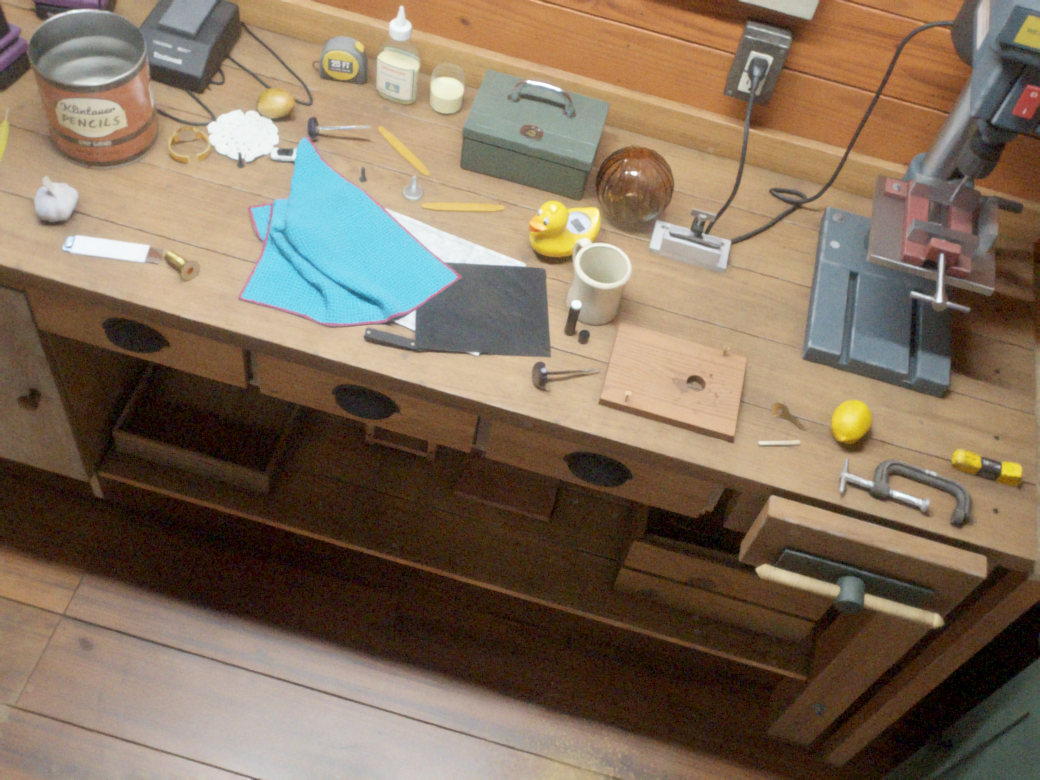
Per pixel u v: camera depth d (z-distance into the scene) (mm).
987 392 1712
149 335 1687
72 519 2365
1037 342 1836
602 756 2240
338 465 2226
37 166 1705
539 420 1580
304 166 1762
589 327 1677
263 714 2196
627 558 2048
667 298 1729
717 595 2076
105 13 1675
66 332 1753
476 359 1617
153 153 1751
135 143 1710
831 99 1803
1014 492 1616
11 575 2281
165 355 1736
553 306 1690
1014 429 1679
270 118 1827
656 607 2149
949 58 1698
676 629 2130
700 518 2235
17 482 2395
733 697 2345
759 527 1574
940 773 1909
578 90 1882
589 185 1840
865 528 1549
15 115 1756
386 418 1726
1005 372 1739
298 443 2241
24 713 2137
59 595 2272
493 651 2330
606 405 1600
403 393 1609
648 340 1658
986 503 1599
